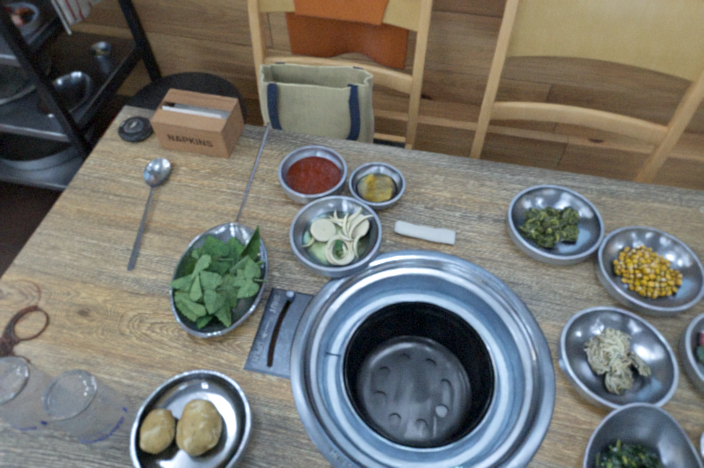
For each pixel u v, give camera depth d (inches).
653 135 45.63
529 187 33.00
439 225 31.34
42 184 63.90
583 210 31.21
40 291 28.94
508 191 32.82
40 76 48.86
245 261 28.51
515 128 63.11
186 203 32.48
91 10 62.84
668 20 40.29
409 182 33.33
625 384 25.05
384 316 29.99
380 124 65.53
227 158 34.62
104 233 31.20
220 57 64.19
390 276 29.89
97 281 29.29
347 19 47.54
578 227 30.91
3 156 66.17
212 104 34.13
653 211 31.81
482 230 31.10
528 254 29.58
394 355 31.77
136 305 28.40
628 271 28.81
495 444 25.67
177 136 33.86
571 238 30.24
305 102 45.10
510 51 43.62
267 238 30.89
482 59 56.64
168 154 34.91
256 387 25.71
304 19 51.47
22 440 24.46
